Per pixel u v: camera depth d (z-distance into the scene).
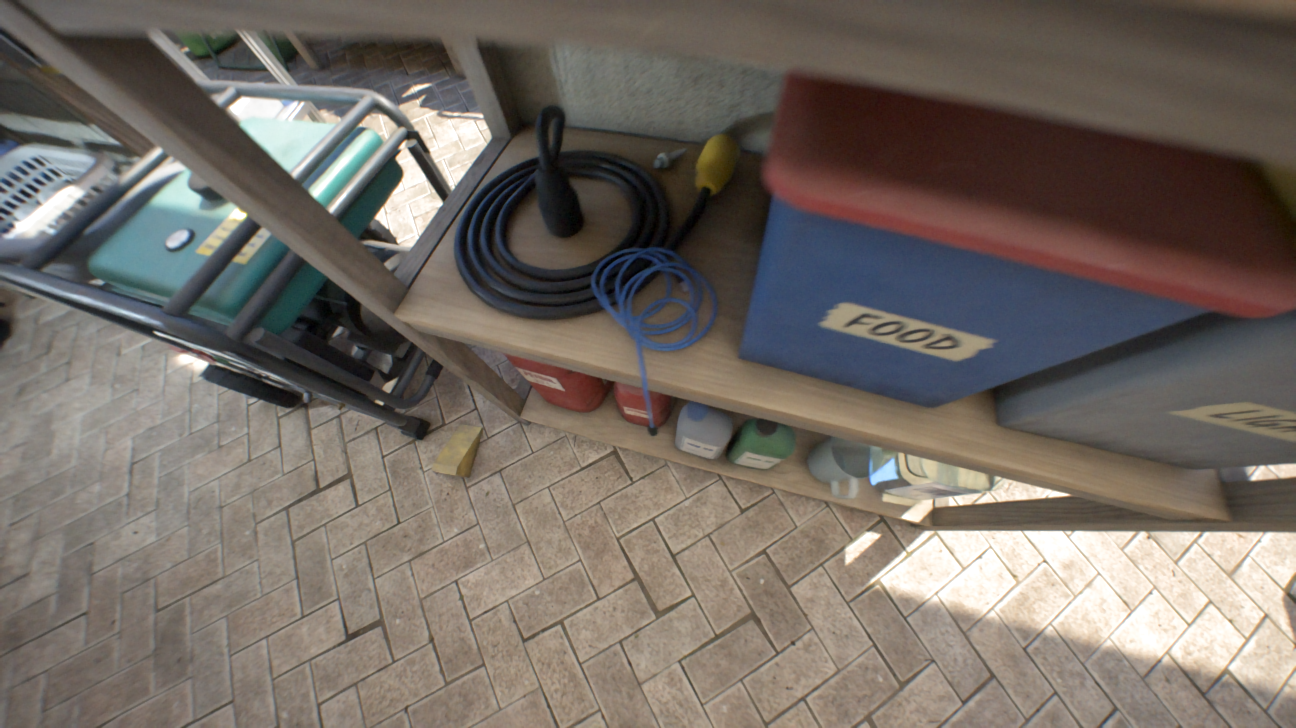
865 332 0.282
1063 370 0.298
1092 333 0.203
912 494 0.717
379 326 0.764
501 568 0.831
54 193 0.923
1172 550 0.775
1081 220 0.159
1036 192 0.169
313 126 0.619
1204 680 0.669
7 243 0.470
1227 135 0.091
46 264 0.486
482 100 0.542
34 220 0.799
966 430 0.368
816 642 0.747
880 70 0.106
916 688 0.702
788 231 0.213
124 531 0.882
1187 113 0.090
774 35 0.107
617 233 0.493
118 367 1.103
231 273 0.477
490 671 0.746
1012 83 0.098
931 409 0.379
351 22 0.134
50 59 0.187
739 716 0.699
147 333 0.759
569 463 0.928
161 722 0.707
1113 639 0.714
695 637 0.763
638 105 0.548
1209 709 0.649
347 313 0.741
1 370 1.121
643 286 0.445
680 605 0.793
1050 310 0.199
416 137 0.652
